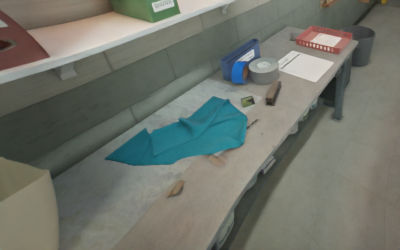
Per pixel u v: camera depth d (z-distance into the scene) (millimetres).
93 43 627
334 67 1402
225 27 1344
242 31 1476
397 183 1563
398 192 1523
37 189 625
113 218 774
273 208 1446
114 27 718
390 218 1431
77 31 694
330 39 1709
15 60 548
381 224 1411
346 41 1686
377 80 2542
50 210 664
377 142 1832
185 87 1198
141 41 956
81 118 865
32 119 790
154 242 724
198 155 879
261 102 1139
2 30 526
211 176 814
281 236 1370
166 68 1082
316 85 1254
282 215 1423
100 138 933
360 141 1842
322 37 1735
